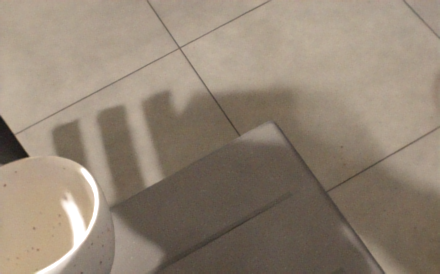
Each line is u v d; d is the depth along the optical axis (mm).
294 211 656
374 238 1227
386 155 1299
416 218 1235
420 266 1194
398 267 1198
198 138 1365
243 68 1429
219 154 694
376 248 1219
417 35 1414
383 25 1435
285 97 1384
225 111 1386
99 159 1371
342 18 1456
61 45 1515
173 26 1501
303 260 633
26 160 461
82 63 1485
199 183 682
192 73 1438
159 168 1345
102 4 1555
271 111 1373
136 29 1510
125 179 1343
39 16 1561
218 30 1481
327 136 1332
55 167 462
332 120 1347
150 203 679
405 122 1326
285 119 1361
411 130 1316
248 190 672
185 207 672
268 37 1457
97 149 1382
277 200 663
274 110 1373
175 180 687
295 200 661
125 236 666
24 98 1461
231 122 1373
